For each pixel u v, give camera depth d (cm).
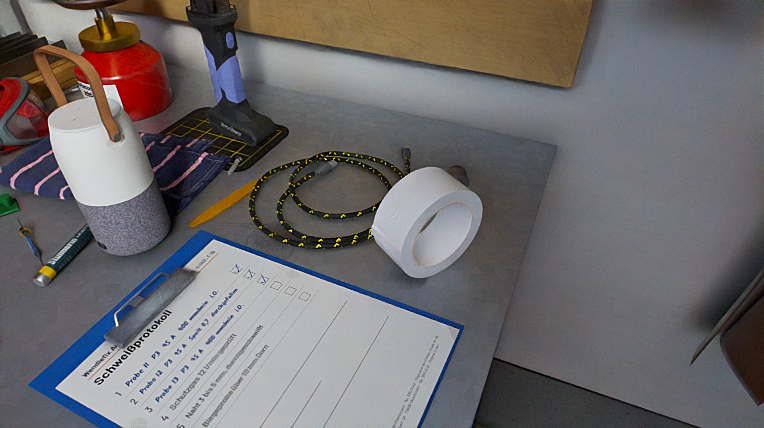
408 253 49.1
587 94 69.8
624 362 98.1
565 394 111.2
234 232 59.2
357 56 80.7
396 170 68.0
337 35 75.1
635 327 91.6
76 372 44.3
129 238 53.5
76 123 46.3
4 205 62.3
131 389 43.1
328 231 59.4
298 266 54.6
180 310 49.7
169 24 92.3
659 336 90.7
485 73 73.9
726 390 92.0
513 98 74.5
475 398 43.1
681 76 63.7
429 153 72.3
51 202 63.4
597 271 87.5
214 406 42.0
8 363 45.5
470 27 66.5
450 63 70.7
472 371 45.1
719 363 88.9
